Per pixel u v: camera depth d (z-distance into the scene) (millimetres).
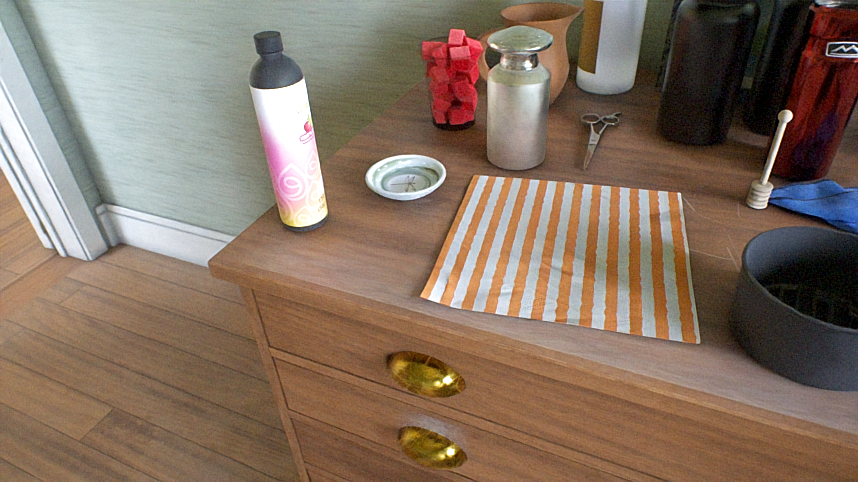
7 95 1656
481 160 760
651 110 852
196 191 1751
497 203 670
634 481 550
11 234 2168
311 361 678
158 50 1487
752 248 484
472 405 592
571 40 1034
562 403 532
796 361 432
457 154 778
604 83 892
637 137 787
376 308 543
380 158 782
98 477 1318
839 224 592
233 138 1551
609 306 520
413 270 584
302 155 595
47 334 1713
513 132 698
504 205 665
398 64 1211
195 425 1418
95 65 1625
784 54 705
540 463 598
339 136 1389
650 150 755
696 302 523
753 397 437
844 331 396
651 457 522
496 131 710
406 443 655
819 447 412
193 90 1514
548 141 793
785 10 689
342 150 807
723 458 485
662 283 542
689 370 461
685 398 442
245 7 1296
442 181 680
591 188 684
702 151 745
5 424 1455
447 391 568
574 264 568
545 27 787
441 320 524
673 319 504
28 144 1740
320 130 1404
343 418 720
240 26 1332
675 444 500
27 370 1600
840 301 499
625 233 608
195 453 1354
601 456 551
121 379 1553
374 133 845
